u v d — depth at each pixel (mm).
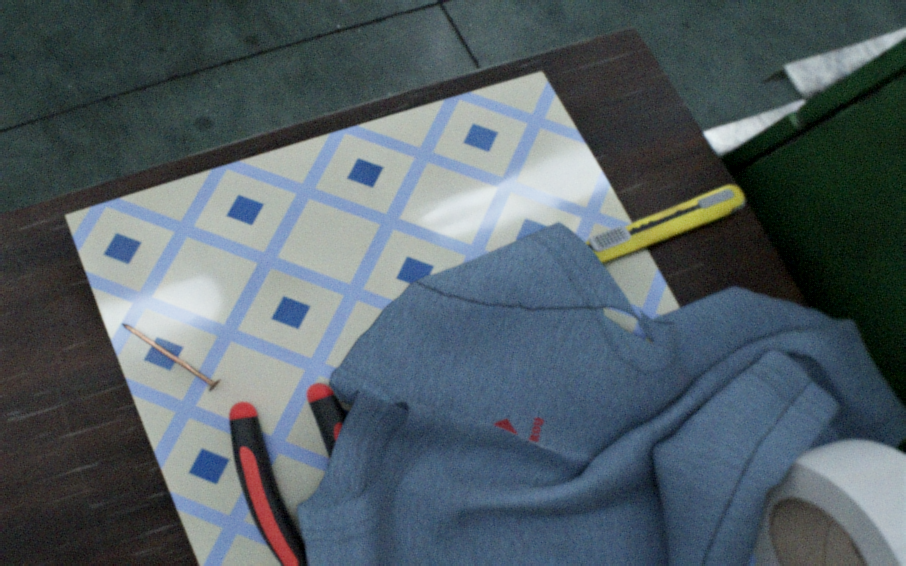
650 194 414
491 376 383
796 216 435
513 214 408
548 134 421
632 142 423
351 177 414
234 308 394
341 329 391
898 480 281
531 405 379
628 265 401
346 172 415
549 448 359
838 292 425
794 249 448
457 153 418
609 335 367
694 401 360
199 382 384
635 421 360
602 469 345
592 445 371
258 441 358
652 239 394
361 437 358
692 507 331
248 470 352
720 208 401
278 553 343
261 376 385
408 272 400
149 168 420
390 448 364
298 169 415
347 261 401
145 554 363
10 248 406
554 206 410
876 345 410
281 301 395
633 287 397
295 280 398
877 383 370
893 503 272
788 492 320
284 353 388
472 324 383
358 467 351
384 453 361
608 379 357
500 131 422
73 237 405
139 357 387
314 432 377
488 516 359
